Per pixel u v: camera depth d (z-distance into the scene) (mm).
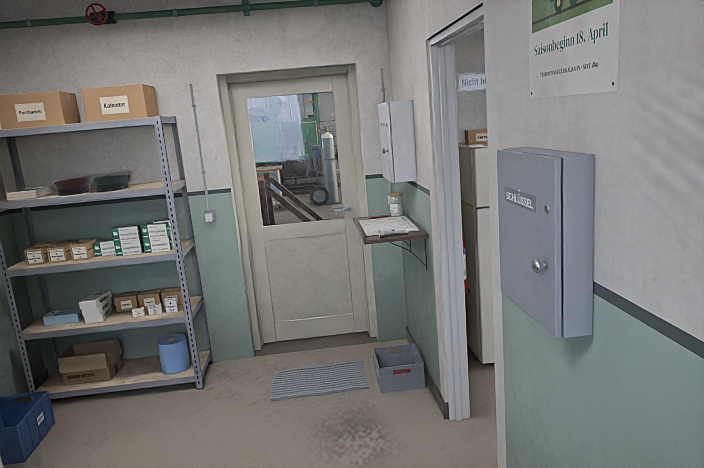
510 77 1593
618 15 1028
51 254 3402
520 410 1799
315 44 3612
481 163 3236
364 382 3471
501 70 1658
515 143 1607
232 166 3835
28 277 3760
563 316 1237
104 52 3506
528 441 1754
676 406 979
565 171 1165
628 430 1148
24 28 3436
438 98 2614
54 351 3861
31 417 3056
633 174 1037
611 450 1228
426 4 2500
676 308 951
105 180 3326
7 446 2910
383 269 3977
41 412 3173
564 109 1284
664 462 1032
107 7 3453
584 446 1360
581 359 1328
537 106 1430
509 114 1630
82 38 3478
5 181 3616
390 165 3092
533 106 1455
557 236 1195
